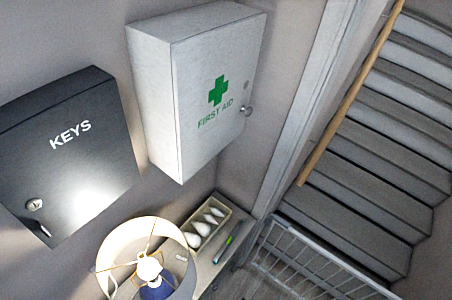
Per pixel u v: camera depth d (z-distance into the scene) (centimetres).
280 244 170.0
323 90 63.0
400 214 150.8
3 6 24.0
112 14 37.8
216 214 112.6
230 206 119.2
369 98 176.8
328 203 175.5
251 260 167.6
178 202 99.6
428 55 165.8
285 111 74.4
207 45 42.4
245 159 100.0
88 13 34.4
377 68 175.6
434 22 173.6
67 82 35.4
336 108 177.3
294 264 172.1
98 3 34.8
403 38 179.9
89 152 40.2
